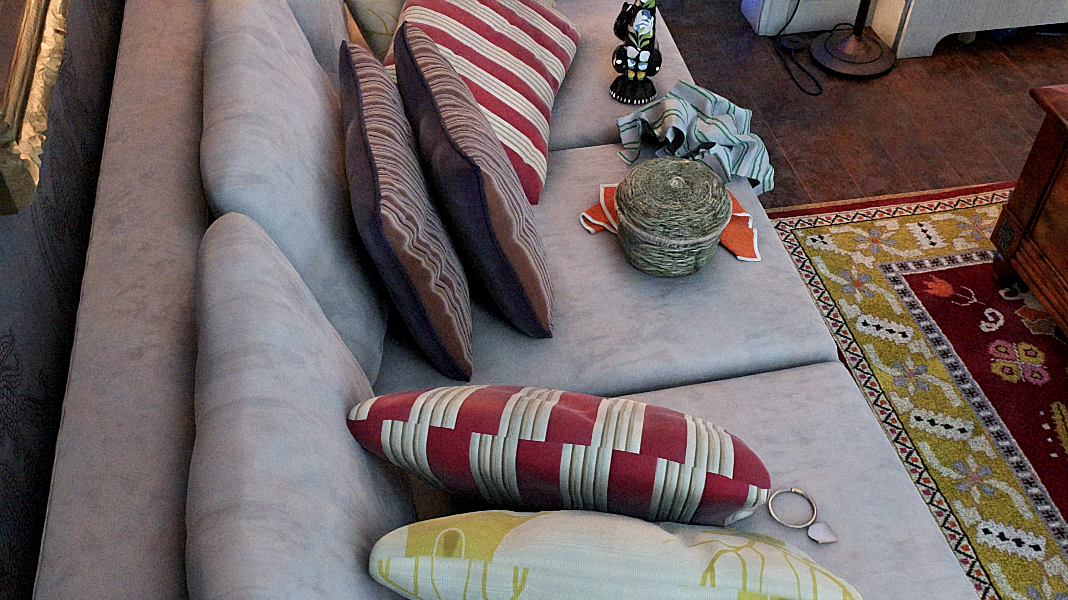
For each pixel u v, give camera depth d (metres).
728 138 1.767
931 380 2.090
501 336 1.517
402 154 1.337
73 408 1.054
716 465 0.951
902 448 1.969
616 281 1.599
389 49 1.735
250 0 1.375
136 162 1.324
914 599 1.221
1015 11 2.914
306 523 0.864
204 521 0.829
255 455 0.880
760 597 0.865
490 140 1.388
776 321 1.544
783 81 2.858
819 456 1.368
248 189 1.162
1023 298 2.262
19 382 1.077
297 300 1.059
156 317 1.135
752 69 2.897
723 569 0.875
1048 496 1.900
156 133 1.367
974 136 2.693
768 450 1.374
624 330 1.526
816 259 2.337
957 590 1.240
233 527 0.815
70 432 1.031
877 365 2.116
